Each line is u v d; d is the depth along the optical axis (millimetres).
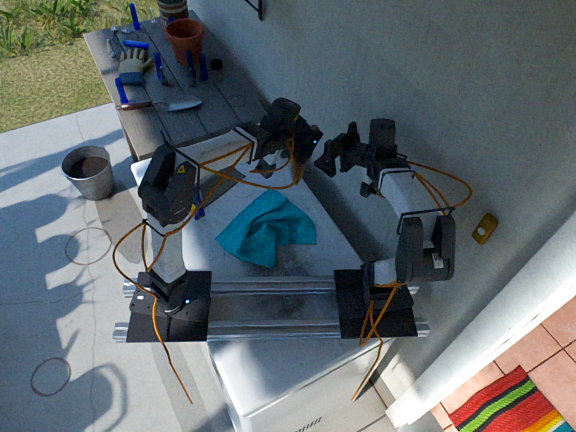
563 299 860
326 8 1179
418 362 1433
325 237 1314
